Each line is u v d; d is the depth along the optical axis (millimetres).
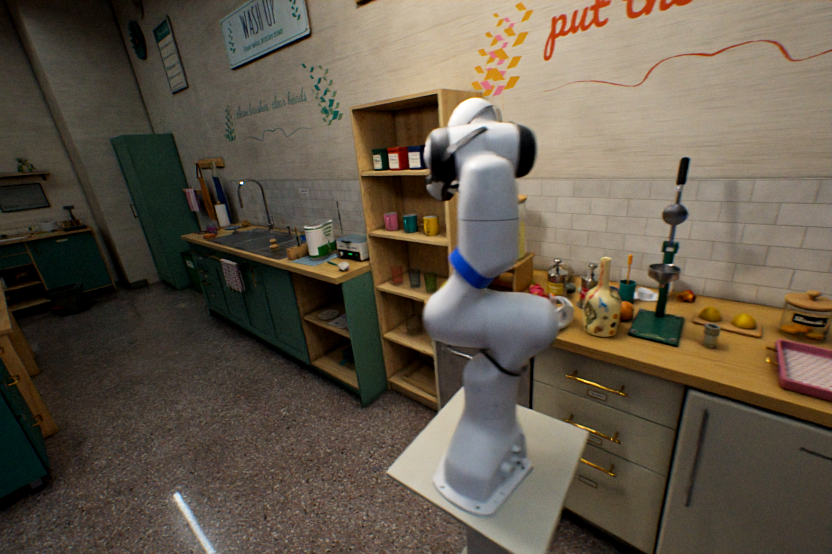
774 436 885
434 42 1780
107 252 5096
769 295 1257
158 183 4315
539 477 717
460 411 913
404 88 1982
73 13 4054
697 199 1301
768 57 1094
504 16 1534
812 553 913
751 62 1119
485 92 1693
